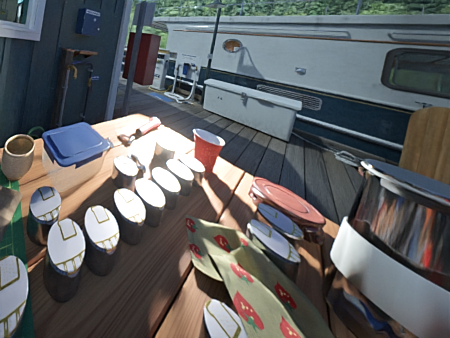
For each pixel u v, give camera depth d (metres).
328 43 2.654
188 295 0.238
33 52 1.418
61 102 1.477
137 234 0.286
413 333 0.195
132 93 3.537
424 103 2.038
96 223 0.271
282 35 3.055
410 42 2.154
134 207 0.308
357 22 2.450
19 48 1.363
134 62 2.064
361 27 2.443
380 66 2.297
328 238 0.356
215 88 3.080
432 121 0.464
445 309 0.186
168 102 3.324
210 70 3.908
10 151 0.410
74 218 0.314
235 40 3.596
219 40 3.834
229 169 0.528
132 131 0.663
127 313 0.214
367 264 0.226
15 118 1.416
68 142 0.415
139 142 0.595
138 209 0.306
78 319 0.203
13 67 1.353
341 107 2.498
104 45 1.903
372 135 2.285
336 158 2.134
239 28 3.533
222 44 3.775
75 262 0.221
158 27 6.856
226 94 2.941
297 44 2.906
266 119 2.525
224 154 1.823
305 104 2.788
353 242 0.241
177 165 0.441
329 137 2.549
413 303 0.198
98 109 1.975
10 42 1.298
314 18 2.766
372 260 0.224
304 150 2.230
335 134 2.511
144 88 4.123
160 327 0.209
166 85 4.392
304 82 2.798
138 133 0.635
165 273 0.258
